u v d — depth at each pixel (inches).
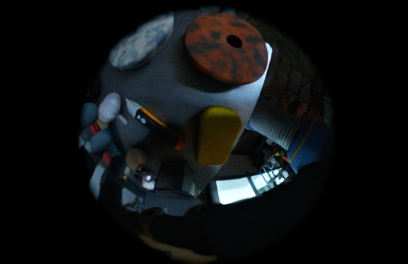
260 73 2.54
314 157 5.27
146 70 2.39
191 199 18.94
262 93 34.53
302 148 9.11
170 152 6.09
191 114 4.59
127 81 2.25
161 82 3.14
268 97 35.95
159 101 3.75
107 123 2.83
